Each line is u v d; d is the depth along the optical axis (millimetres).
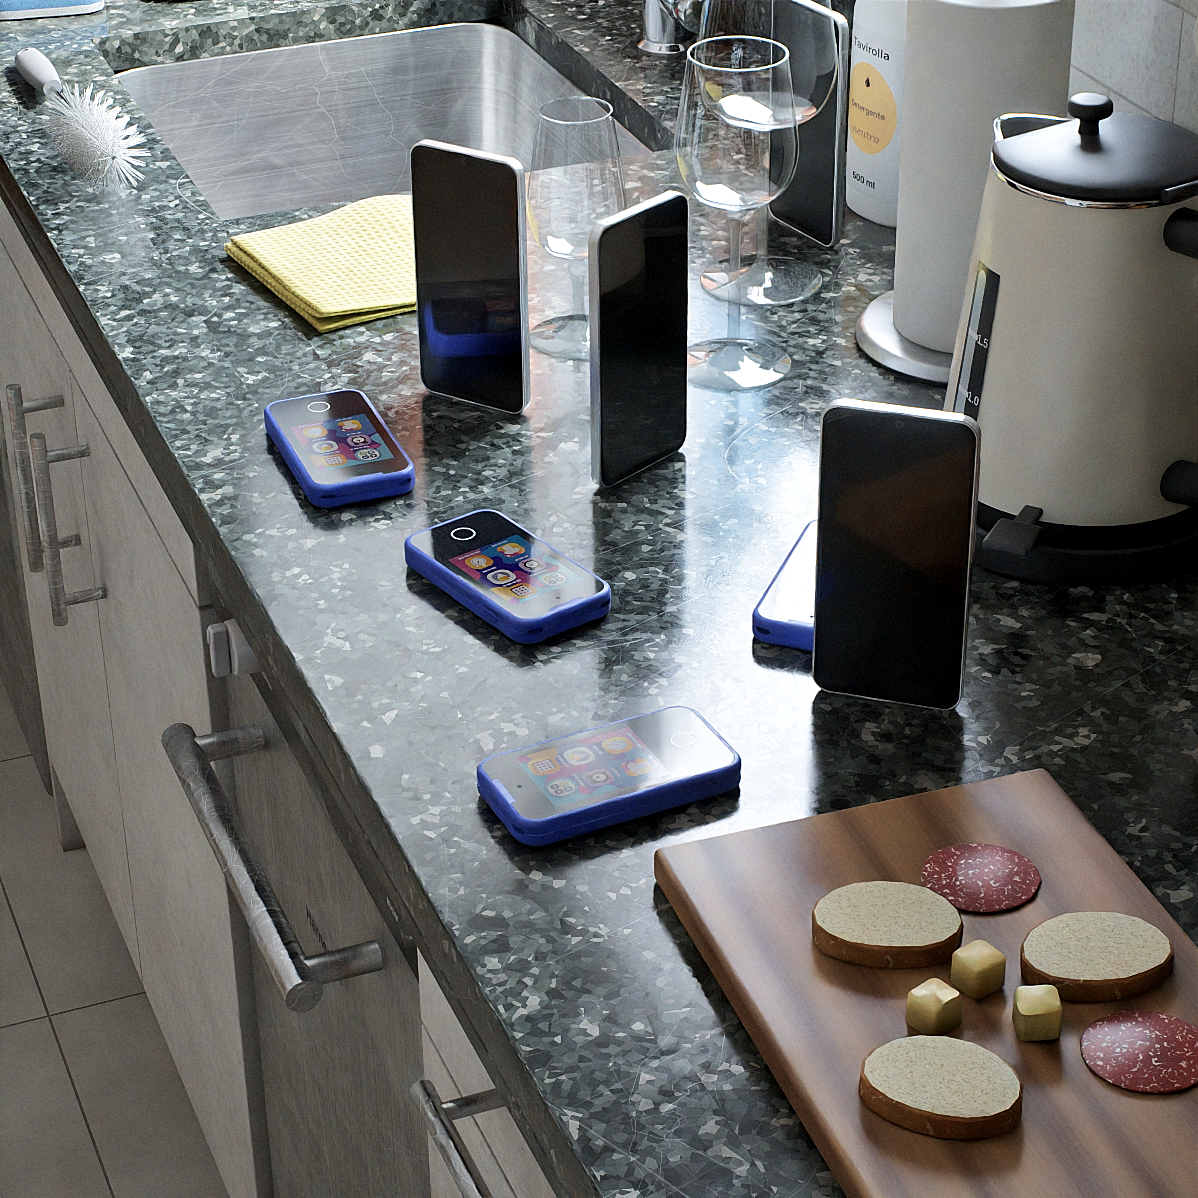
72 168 2036
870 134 1902
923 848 1259
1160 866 1275
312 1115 1862
